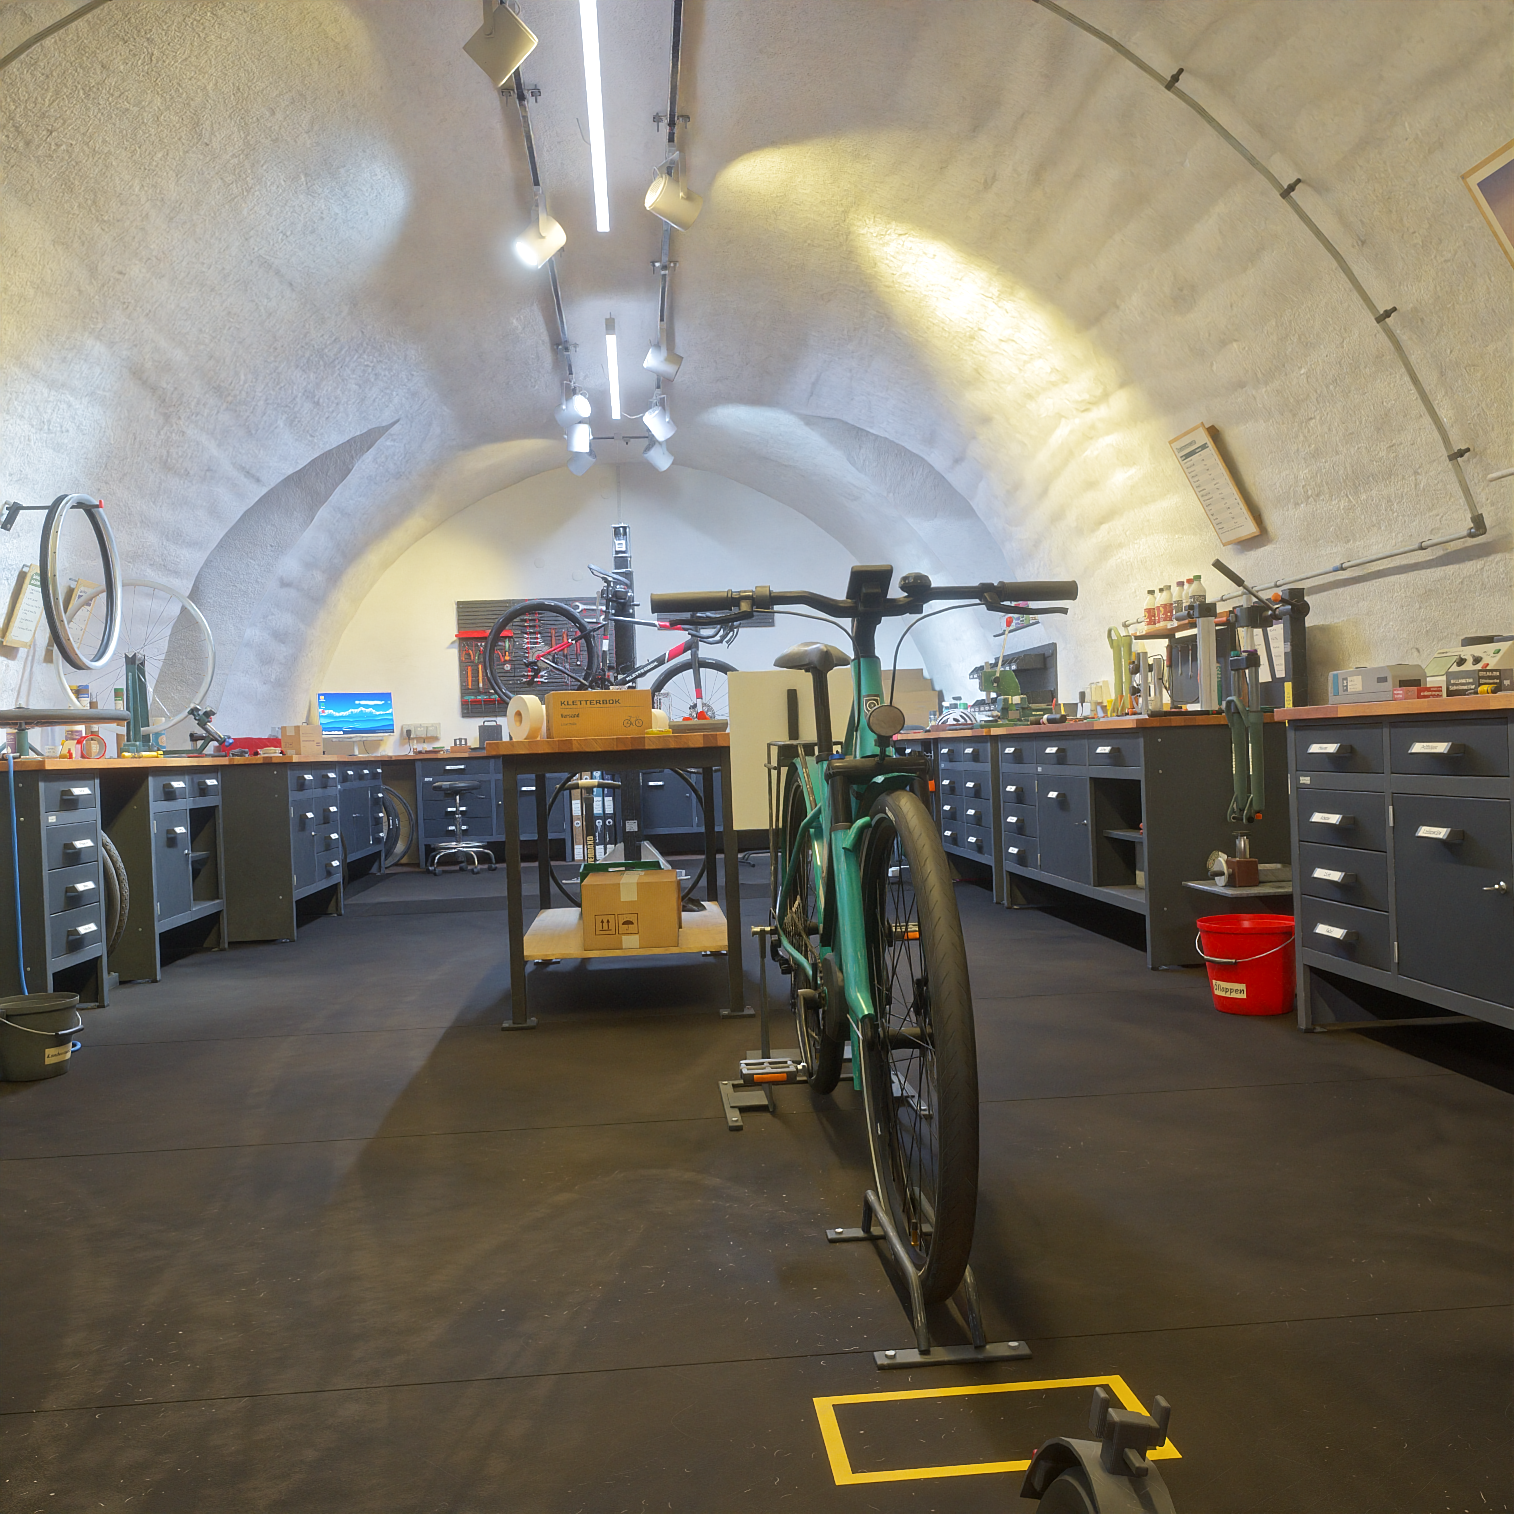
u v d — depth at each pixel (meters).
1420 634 4.449
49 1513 1.564
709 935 4.582
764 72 4.789
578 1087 3.472
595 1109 3.250
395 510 10.124
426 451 9.276
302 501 8.714
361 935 6.712
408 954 5.986
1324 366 4.340
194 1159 2.964
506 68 4.126
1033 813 6.245
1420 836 3.097
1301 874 3.755
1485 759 2.918
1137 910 4.971
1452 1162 2.614
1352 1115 2.955
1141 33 3.823
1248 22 3.541
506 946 6.119
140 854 5.453
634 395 9.401
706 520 11.545
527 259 5.756
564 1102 3.327
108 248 4.752
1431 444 4.054
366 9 4.276
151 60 4.043
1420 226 3.616
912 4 4.183
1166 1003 4.253
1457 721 3.012
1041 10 3.953
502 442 9.979
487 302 7.075
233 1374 1.905
